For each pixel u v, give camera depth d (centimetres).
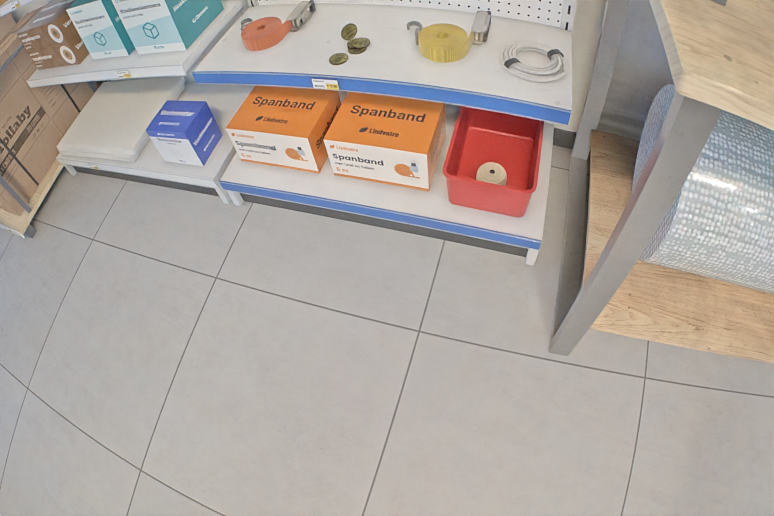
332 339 115.8
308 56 99.5
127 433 106.6
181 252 134.2
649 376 100.7
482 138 124.6
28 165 142.9
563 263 116.0
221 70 101.7
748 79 31.9
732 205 67.6
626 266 67.1
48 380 116.0
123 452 103.8
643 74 104.7
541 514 88.6
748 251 70.2
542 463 94.7
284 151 120.2
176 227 139.4
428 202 116.1
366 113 114.5
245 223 136.7
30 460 102.0
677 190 49.6
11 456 102.4
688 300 92.8
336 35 102.8
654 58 98.8
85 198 153.3
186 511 95.4
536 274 118.5
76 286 132.9
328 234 131.4
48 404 111.8
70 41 108.4
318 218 134.5
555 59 89.2
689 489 84.0
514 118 119.1
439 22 101.6
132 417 108.9
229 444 104.1
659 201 52.5
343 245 129.1
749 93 30.9
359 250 127.7
